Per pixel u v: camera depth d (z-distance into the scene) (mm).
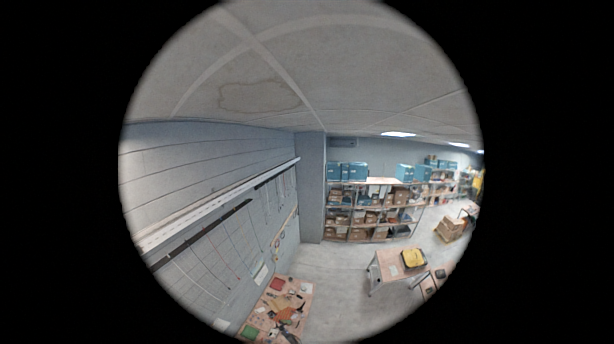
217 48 100
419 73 124
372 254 2013
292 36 116
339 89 353
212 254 505
